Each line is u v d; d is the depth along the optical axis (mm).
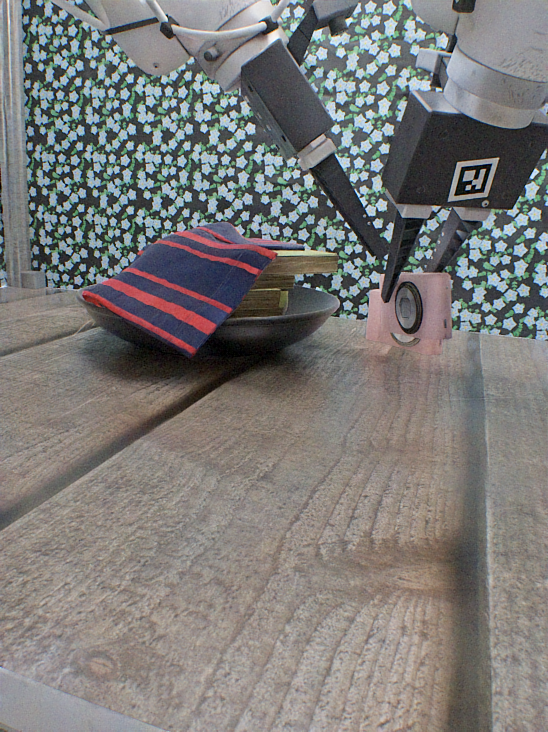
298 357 586
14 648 188
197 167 830
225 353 535
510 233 718
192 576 233
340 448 367
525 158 447
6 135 893
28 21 866
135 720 166
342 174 485
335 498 303
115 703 170
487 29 365
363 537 267
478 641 203
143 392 456
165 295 498
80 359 540
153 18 439
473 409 453
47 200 929
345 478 326
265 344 531
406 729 165
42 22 858
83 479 309
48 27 857
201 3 438
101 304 493
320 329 728
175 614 210
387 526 278
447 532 274
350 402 456
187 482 312
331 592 227
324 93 752
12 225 922
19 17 857
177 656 190
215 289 497
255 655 192
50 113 890
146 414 409
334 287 810
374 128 738
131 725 166
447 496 310
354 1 459
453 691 180
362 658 193
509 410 455
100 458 336
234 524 273
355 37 721
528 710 173
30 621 202
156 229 881
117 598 217
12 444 348
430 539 268
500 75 375
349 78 736
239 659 190
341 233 788
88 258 936
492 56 371
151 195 870
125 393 451
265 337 518
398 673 187
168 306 487
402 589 231
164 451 350
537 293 721
